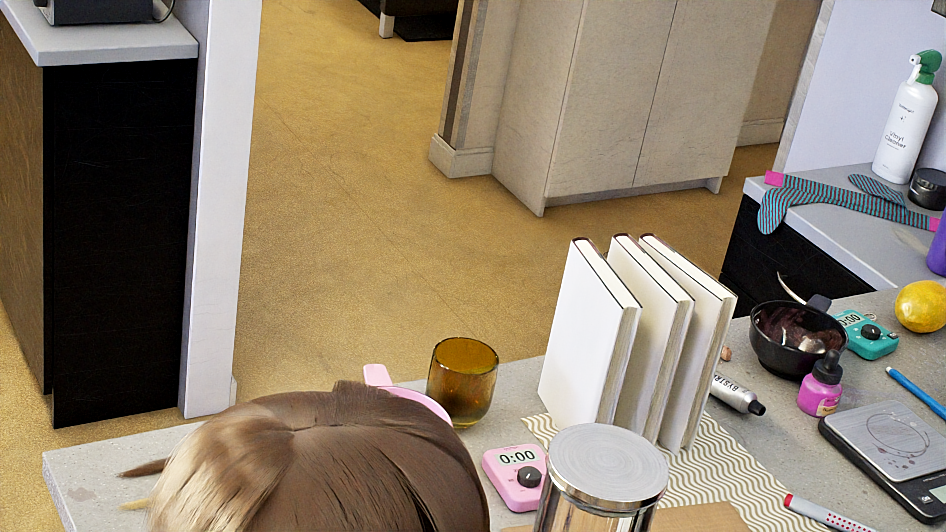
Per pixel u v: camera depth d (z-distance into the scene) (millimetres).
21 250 2783
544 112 3916
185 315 2831
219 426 815
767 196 2419
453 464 846
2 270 2990
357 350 3262
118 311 2759
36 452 2761
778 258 2422
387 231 3798
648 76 3917
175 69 2543
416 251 3725
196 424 1488
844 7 2681
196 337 2828
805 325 1822
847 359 1826
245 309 3341
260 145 4143
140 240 2698
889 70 2602
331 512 781
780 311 1820
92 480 1383
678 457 1571
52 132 2488
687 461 1567
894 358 1848
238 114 2602
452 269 3670
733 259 2528
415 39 5107
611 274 1484
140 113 2554
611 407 1498
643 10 3778
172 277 2782
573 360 1536
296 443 804
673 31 3875
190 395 2901
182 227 2731
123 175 2604
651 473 1056
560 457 1056
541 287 3661
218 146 2616
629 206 4176
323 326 3329
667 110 4026
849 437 1627
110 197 2615
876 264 2243
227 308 2829
